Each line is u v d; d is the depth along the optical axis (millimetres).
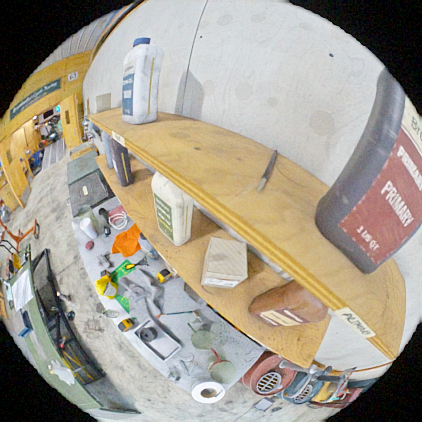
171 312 618
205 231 459
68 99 1229
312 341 246
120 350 851
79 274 1254
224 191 120
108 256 729
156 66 149
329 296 75
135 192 521
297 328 281
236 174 143
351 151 136
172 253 389
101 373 517
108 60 357
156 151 153
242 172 148
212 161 153
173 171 132
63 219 1665
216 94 239
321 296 81
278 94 167
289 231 103
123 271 697
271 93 173
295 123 182
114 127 223
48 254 1198
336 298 70
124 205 468
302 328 279
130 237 840
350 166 74
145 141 172
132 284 646
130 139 175
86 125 1403
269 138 232
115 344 880
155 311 582
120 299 590
